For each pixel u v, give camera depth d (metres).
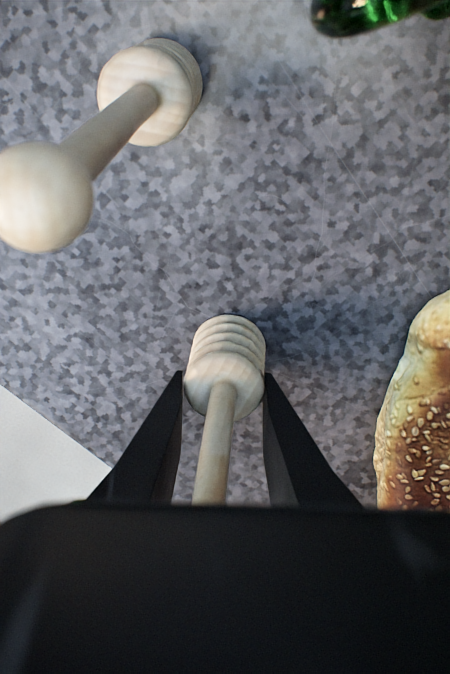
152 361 0.210
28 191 0.076
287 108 0.176
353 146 0.179
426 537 0.052
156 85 0.151
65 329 0.207
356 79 0.172
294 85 0.174
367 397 0.211
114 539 0.050
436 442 0.189
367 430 0.216
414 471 0.193
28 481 1.372
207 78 0.174
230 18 0.168
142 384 0.214
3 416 1.310
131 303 0.202
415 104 0.174
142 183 0.187
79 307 0.204
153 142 0.157
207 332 0.195
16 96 0.179
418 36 0.167
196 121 0.179
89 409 0.219
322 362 0.206
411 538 0.052
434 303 0.187
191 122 0.179
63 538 0.050
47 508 0.054
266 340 0.204
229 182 0.185
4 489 1.384
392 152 0.179
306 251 0.192
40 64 0.175
